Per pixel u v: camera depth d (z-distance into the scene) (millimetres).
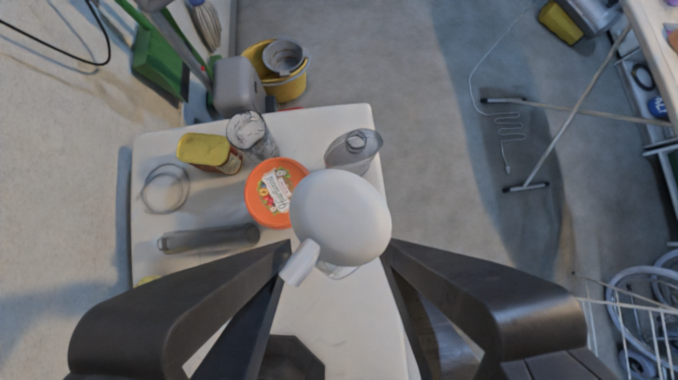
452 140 1429
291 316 435
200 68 636
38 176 331
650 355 1077
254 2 1520
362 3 1566
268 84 1158
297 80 1244
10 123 296
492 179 1406
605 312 1312
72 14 397
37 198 327
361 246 80
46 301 319
